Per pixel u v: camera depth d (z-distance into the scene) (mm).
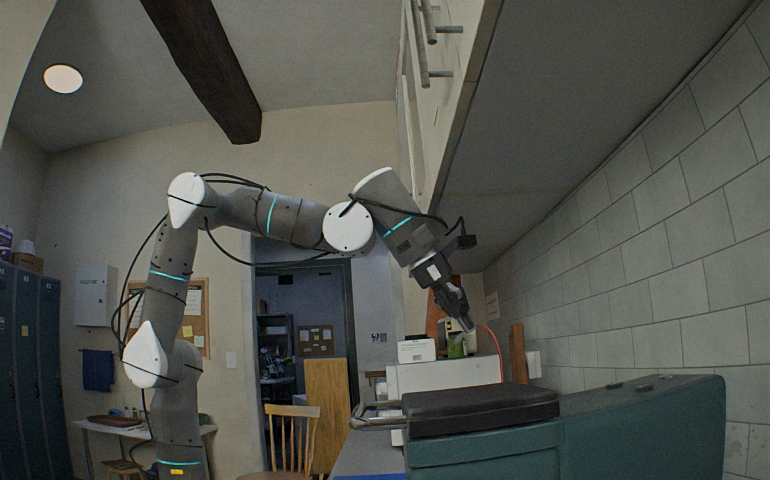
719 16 331
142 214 2990
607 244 762
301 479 2290
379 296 4277
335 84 2972
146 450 2538
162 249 874
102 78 2366
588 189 826
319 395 3550
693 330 495
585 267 865
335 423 3502
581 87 508
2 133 1024
